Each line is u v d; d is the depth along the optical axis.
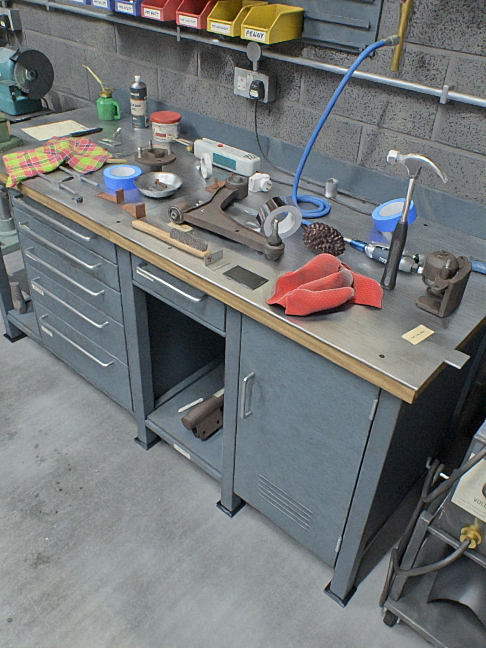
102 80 2.405
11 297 2.432
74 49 2.438
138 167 1.892
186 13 1.720
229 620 1.592
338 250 1.417
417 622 1.443
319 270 1.282
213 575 1.697
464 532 1.199
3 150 1.944
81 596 1.629
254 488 1.694
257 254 1.457
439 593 1.450
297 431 1.429
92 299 1.854
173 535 1.798
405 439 1.430
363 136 1.714
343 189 1.816
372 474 1.310
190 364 2.155
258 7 1.629
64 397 2.269
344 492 1.410
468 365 1.673
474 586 1.399
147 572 1.695
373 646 1.553
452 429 1.874
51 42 2.523
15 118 2.337
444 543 1.627
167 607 1.614
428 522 1.267
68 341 2.038
